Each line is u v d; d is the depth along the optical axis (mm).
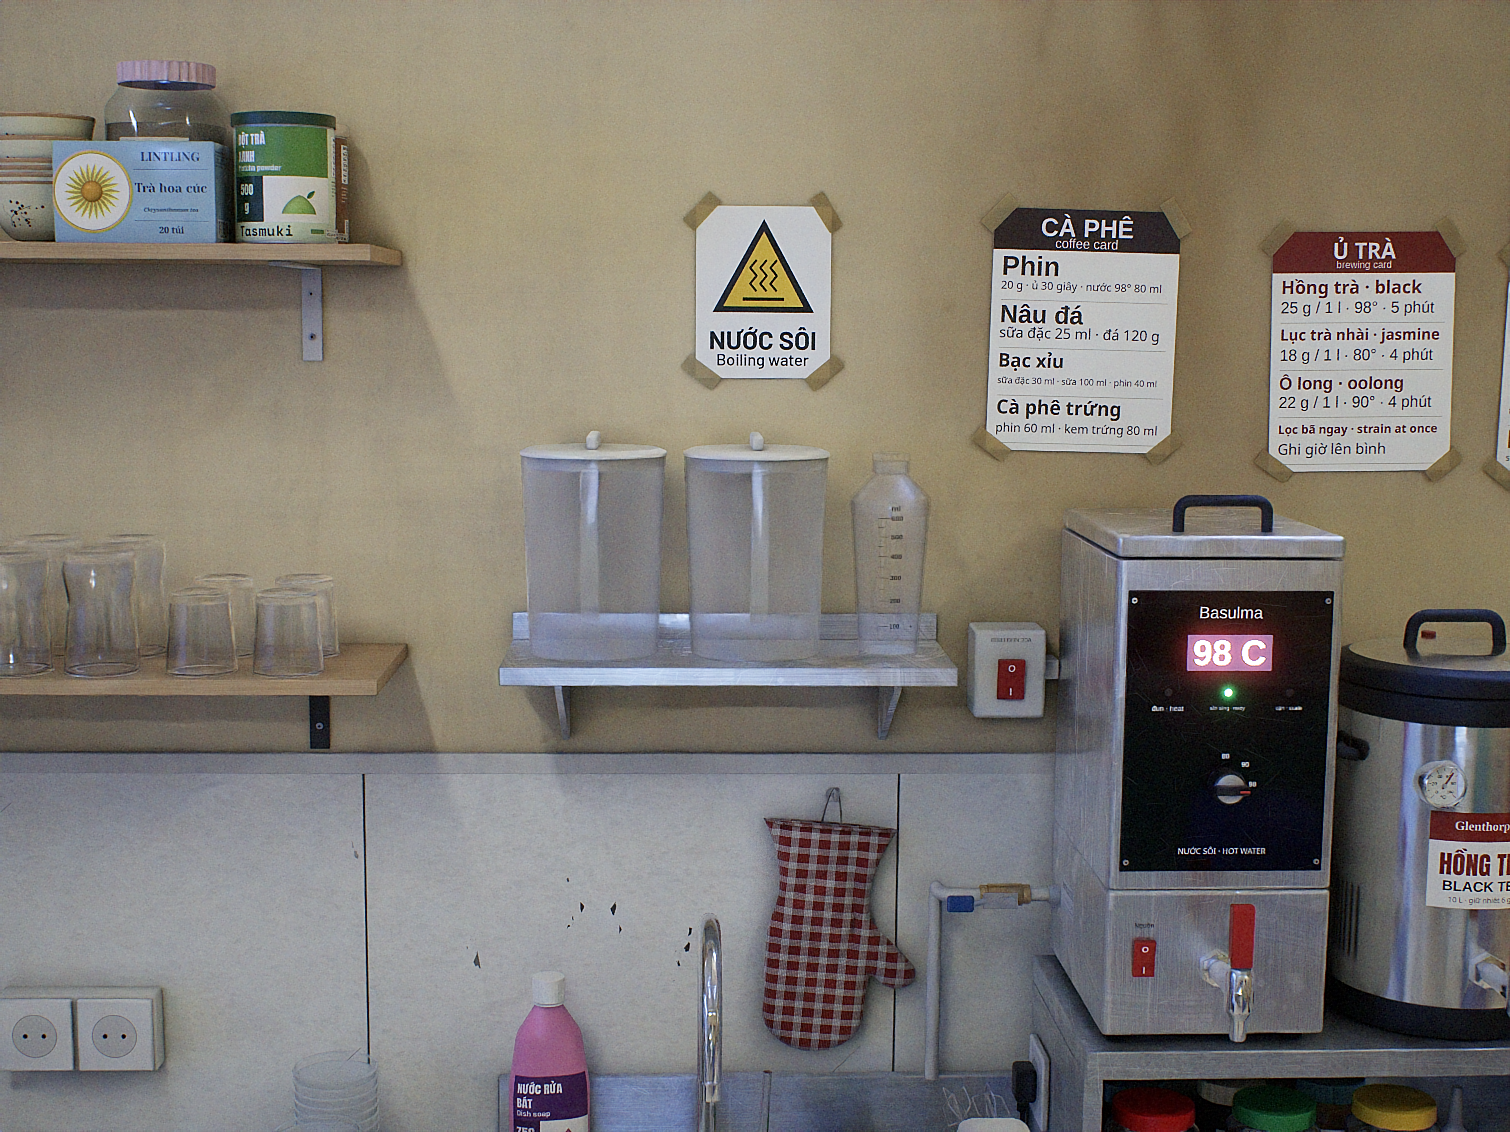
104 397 2217
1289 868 2009
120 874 2273
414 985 2303
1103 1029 2027
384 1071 2315
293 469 2235
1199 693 1982
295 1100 2315
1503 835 2021
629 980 2312
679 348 2235
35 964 2283
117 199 1973
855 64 2203
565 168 2205
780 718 2292
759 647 2215
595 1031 2318
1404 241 2247
